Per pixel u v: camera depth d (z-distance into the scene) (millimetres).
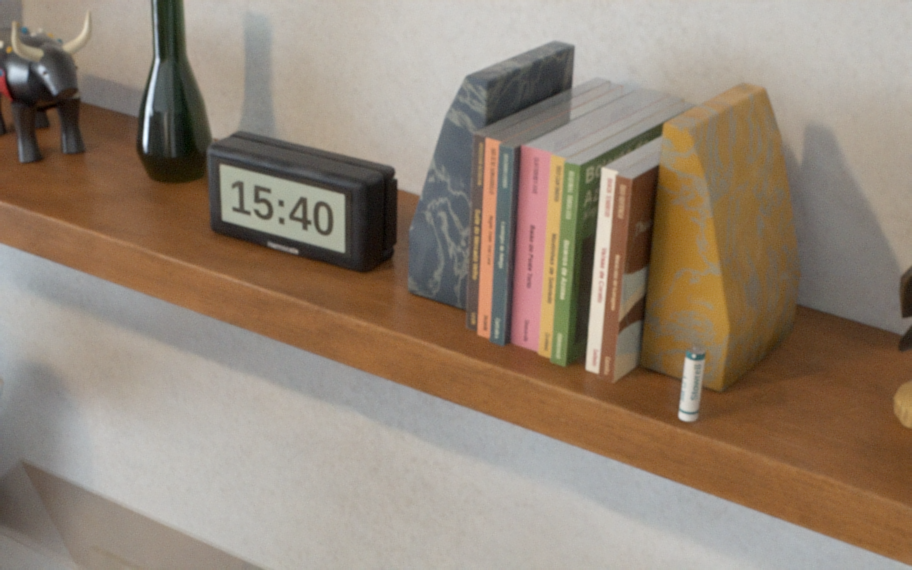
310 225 1058
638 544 1210
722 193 892
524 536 1273
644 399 924
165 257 1076
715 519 1159
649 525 1196
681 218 896
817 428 902
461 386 974
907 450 884
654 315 933
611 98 1010
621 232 893
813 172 1001
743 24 985
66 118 1224
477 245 963
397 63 1148
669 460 909
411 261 1021
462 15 1099
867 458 875
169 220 1128
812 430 899
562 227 914
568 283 928
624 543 1217
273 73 1217
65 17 1319
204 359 1399
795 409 920
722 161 892
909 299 886
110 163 1222
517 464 1245
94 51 1317
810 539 1119
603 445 931
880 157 971
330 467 1366
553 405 940
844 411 920
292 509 1417
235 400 1399
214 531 1492
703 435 890
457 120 954
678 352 935
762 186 931
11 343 1550
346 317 1005
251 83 1234
